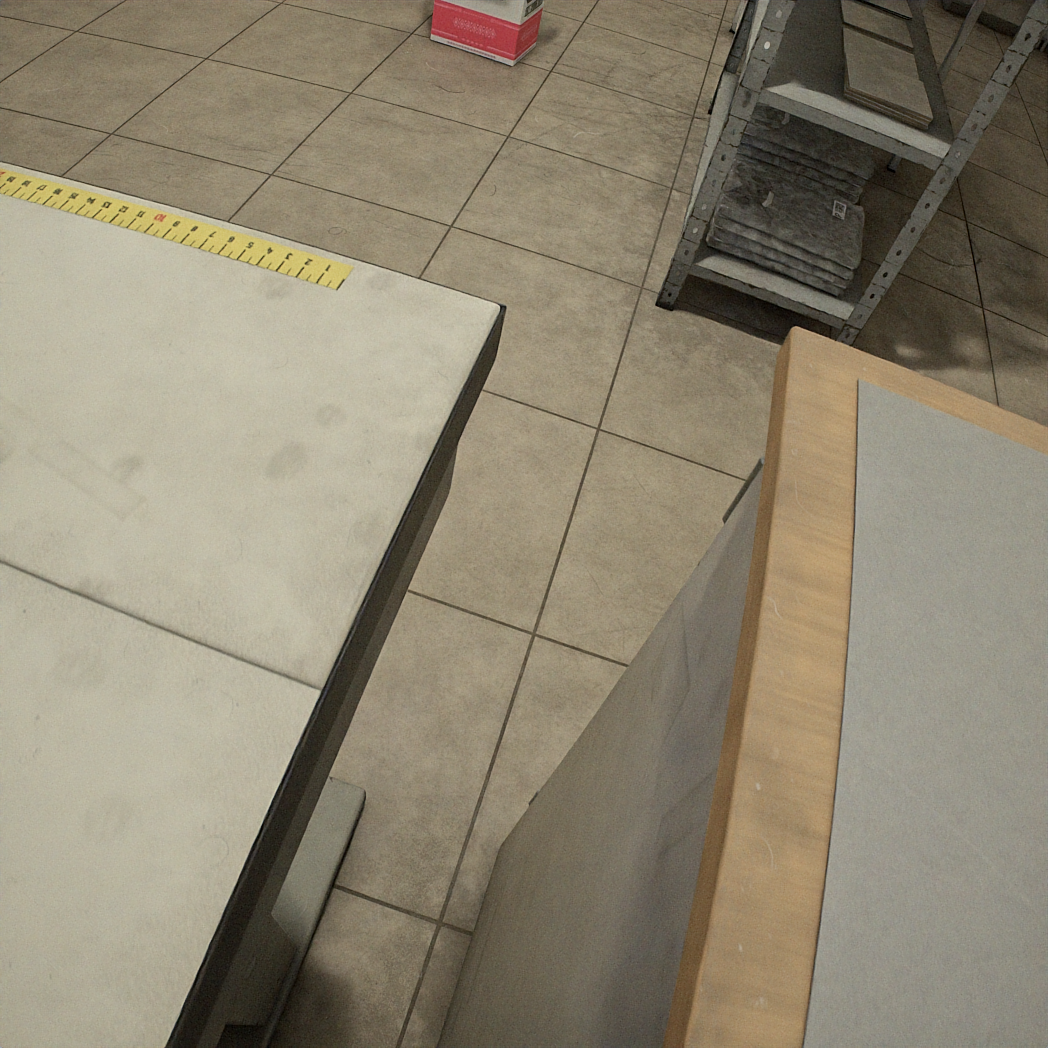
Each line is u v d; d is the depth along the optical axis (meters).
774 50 1.122
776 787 0.197
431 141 1.773
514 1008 0.460
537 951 0.459
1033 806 0.203
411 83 1.915
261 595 0.269
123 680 0.245
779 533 0.243
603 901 0.349
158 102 1.722
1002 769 0.208
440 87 1.924
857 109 1.204
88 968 0.198
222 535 0.279
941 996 0.172
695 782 0.282
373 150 1.719
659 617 1.178
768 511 0.254
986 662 0.228
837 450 0.267
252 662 0.257
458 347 0.348
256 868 0.231
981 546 0.253
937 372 1.618
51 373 0.306
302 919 0.833
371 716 1.027
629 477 1.314
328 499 0.295
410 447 0.314
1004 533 0.259
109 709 0.239
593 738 0.549
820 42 1.348
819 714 0.211
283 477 0.297
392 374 0.333
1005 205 2.141
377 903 0.901
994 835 0.197
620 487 1.300
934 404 0.291
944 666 0.224
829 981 0.171
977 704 0.219
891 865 0.189
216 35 1.937
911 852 0.191
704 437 1.392
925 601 0.237
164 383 0.312
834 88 1.234
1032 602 0.244
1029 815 0.202
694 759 0.294
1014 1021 0.170
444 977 0.867
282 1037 0.802
